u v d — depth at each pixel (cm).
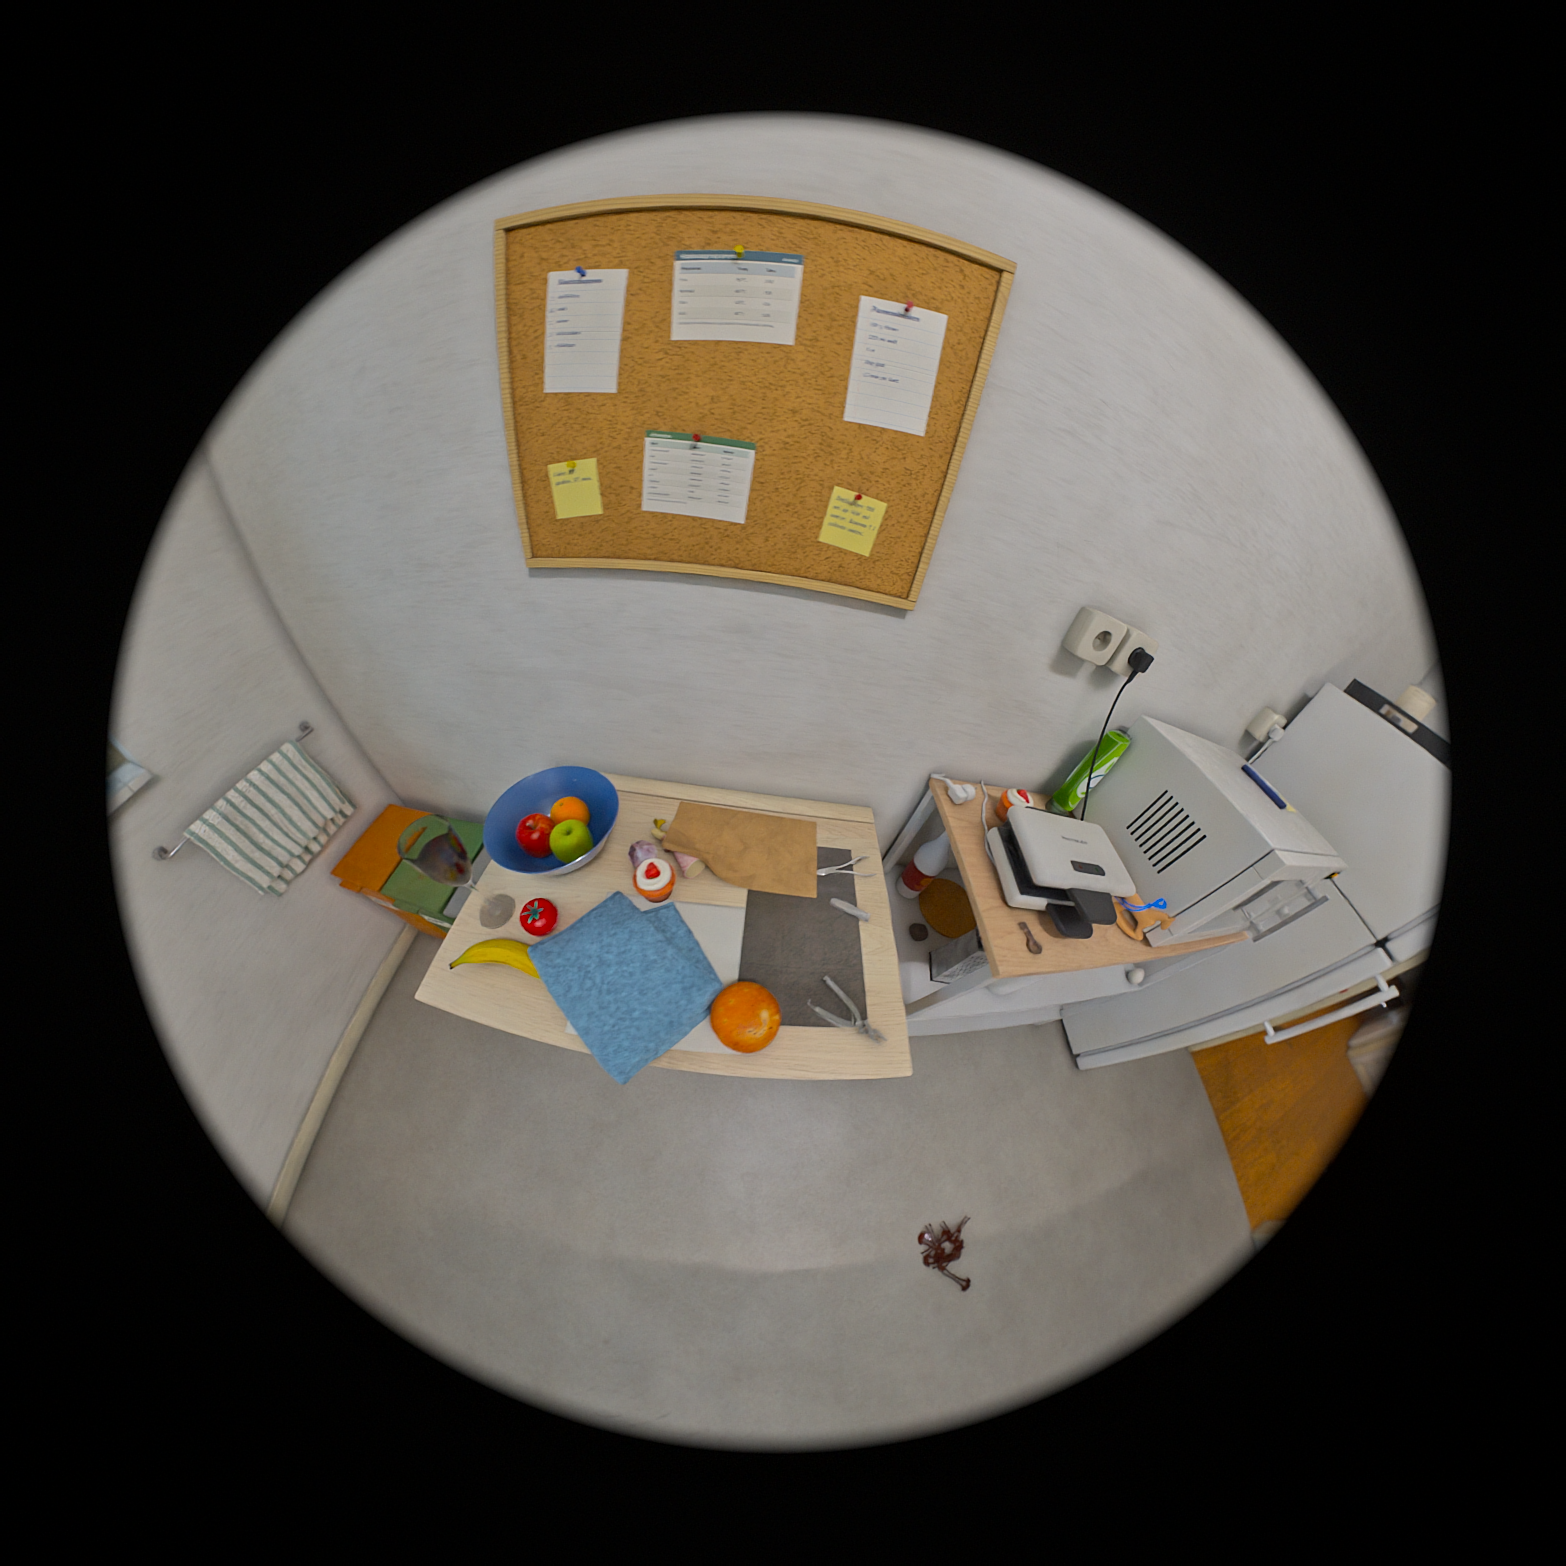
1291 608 34.6
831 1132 81.2
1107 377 22.8
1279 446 19.3
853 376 28.0
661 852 64.3
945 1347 35.3
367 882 66.8
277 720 48.3
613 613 51.4
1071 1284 42.3
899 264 18.6
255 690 41.7
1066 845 48.3
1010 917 49.0
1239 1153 57.3
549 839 54.7
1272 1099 68.8
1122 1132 75.2
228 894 36.6
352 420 24.1
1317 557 26.7
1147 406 23.6
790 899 61.2
